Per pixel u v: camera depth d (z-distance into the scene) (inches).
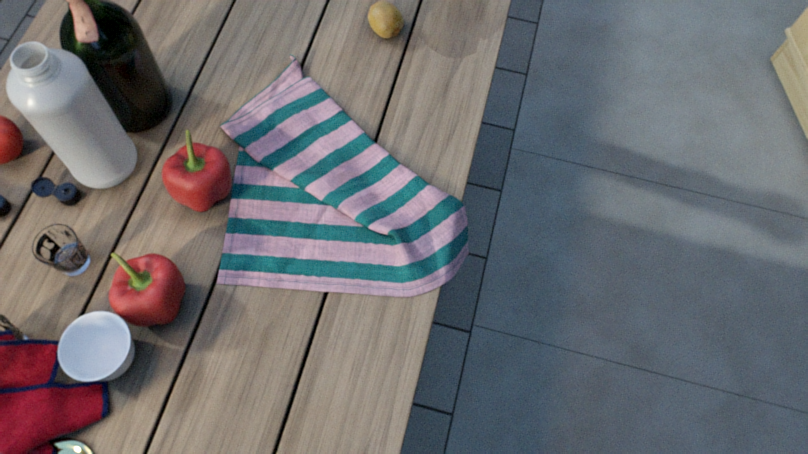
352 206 33.47
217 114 36.38
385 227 32.73
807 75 71.49
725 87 75.31
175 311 30.08
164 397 29.84
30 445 27.62
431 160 35.48
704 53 77.35
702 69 76.33
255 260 32.71
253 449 28.97
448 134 36.22
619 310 63.58
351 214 33.38
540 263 65.46
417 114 36.73
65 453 28.64
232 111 36.49
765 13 80.25
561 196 68.74
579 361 61.36
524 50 76.85
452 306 63.32
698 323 63.23
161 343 30.87
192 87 37.36
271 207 33.98
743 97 74.78
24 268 32.27
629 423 59.07
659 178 69.97
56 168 34.68
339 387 30.22
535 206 68.16
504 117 72.77
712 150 71.64
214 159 32.34
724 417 59.52
